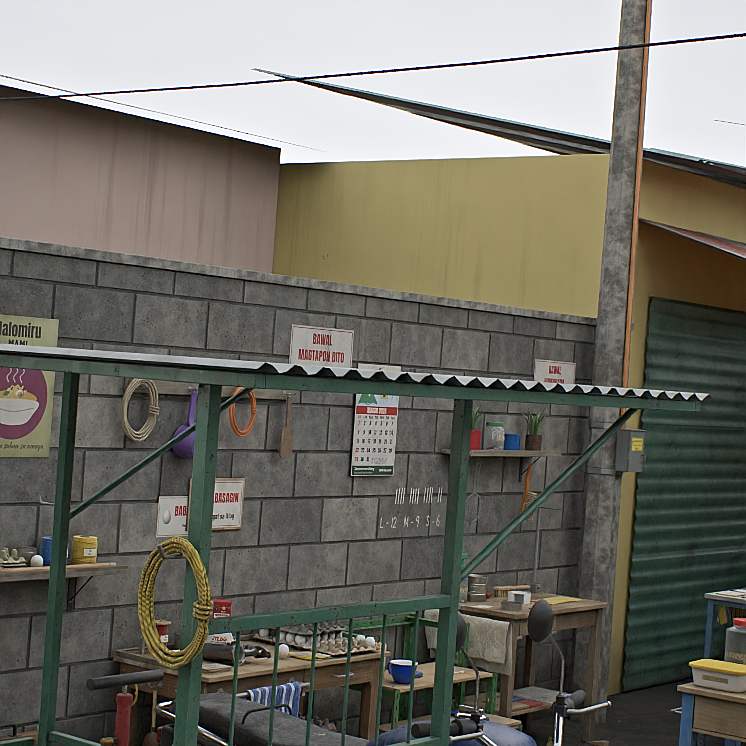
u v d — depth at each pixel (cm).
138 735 644.1
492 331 820.7
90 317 612.9
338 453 731.5
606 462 871.7
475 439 789.5
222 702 441.5
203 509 288.0
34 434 594.7
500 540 362.9
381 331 750.1
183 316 650.8
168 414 647.4
